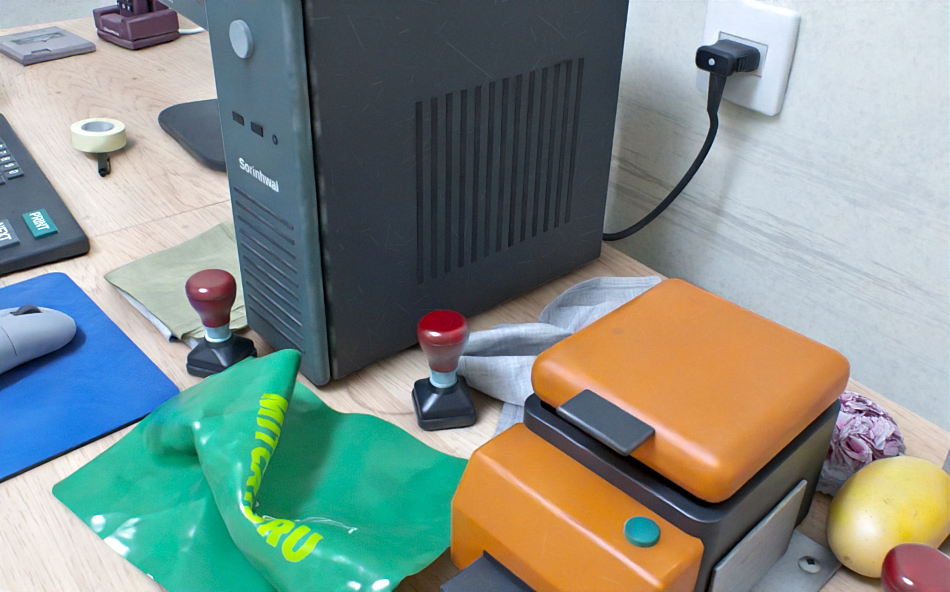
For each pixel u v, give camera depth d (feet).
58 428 1.938
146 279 2.395
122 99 3.703
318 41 1.678
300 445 1.922
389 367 2.181
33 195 2.788
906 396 2.337
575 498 1.453
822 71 2.239
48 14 5.669
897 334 2.302
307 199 1.816
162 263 2.455
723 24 2.386
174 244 2.672
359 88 1.787
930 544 1.605
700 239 2.730
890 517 1.596
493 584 1.494
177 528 1.675
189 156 3.227
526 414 1.588
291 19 1.624
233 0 1.742
